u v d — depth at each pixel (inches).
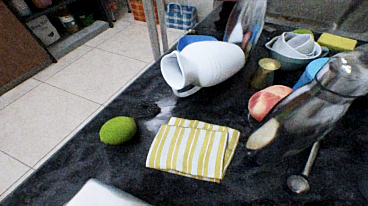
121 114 16.57
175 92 16.14
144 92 18.17
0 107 57.13
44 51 64.12
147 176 13.18
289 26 25.34
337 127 15.49
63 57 72.33
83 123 53.20
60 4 63.39
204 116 16.35
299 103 7.73
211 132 15.02
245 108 16.84
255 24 14.21
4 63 55.82
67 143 14.84
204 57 13.30
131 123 13.97
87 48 75.82
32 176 13.23
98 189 9.15
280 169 13.38
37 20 66.99
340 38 21.92
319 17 38.90
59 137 50.43
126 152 14.33
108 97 59.22
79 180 13.03
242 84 18.70
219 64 13.49
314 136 8.36
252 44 15.94
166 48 61.84
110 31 83.69
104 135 13.22
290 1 38.80
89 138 15.10
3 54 54.61
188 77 13.28
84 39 76.93
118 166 13.64
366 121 11.59
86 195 8.98
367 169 12.75
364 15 28.40
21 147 48.66
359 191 12.39
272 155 11.14
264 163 12.65
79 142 14.88
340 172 13.18
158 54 47.65
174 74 15.47
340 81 6.05
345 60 5.93
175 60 14.86
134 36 80.85
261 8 13.41
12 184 42.84
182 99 17.57
